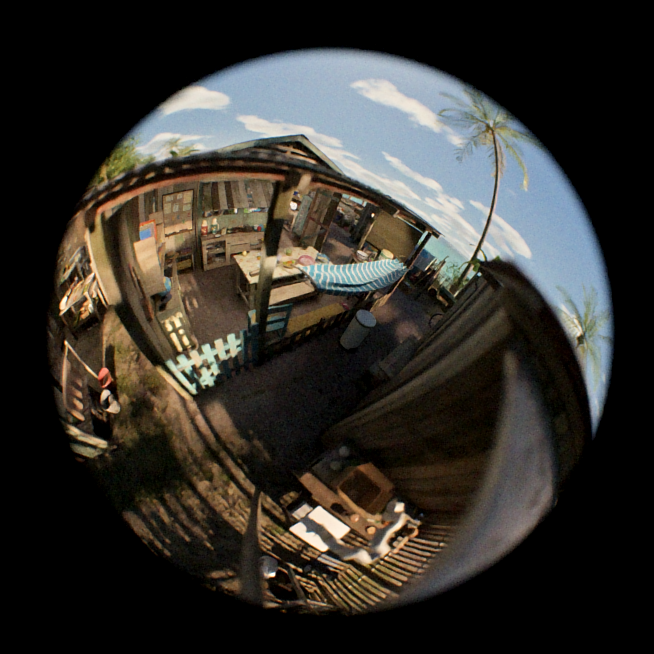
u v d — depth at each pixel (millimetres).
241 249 3266
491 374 434
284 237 5070
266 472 1476
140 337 693
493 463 145
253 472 1421
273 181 2692
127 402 1068
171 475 919
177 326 1629
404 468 944
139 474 624
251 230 3227
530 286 209
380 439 1024
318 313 3355
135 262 745
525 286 236
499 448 160
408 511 922
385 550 370
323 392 2396
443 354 947
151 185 256
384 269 3010
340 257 5372
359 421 1222
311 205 3864
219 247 3021
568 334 115
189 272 2813
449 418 608
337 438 1502
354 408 2172
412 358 2020
